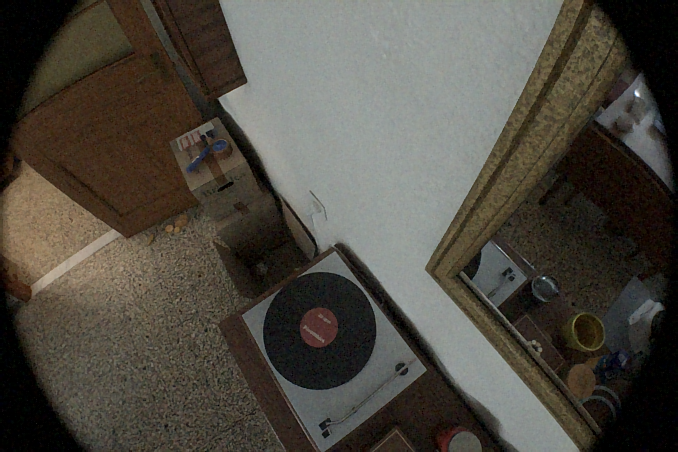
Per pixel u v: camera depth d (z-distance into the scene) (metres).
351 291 0.805
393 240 0.551
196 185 1.375
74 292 1.859
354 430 0.666
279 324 0.776
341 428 0.667
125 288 1.853
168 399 1.526
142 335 1.702
